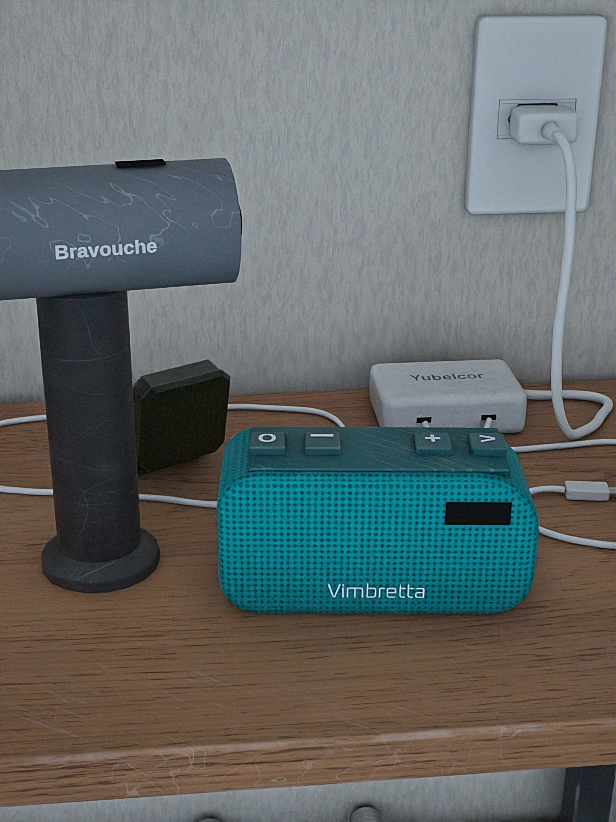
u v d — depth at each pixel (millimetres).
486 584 607
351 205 818
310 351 858
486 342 869
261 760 535
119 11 752
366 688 566
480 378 802
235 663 582
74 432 605
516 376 883
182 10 756
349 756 540
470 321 861
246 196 808
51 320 584
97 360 591
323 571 603
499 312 861
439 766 547
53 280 565
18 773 524
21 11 746
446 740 542
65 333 584
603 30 779
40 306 587
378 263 836
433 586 607
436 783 1031
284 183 807
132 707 553
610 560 663
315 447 600
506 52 778
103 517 625
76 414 601
